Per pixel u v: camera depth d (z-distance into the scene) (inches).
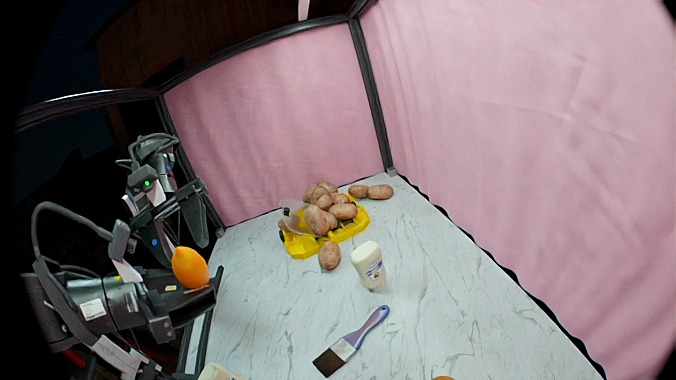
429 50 17.47
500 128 13.59
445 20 13.35
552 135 9.34
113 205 82.39
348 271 23.00
